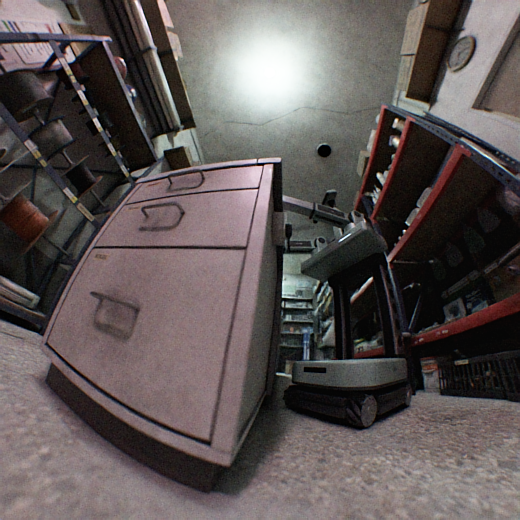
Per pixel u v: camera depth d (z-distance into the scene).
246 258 0.306
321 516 0.088
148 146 1.266
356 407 0.411
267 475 0.183
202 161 3.170
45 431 0.105
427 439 0.203
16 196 0.434
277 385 1.605
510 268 0.429
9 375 0.151
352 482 0.142
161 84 1.234
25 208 0.488
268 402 0.804
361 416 0.380
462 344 0.858
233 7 0.963
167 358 0.225
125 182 1.325
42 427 0.108
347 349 0.951
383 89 1.510
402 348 0.671
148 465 0.146
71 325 0.275
